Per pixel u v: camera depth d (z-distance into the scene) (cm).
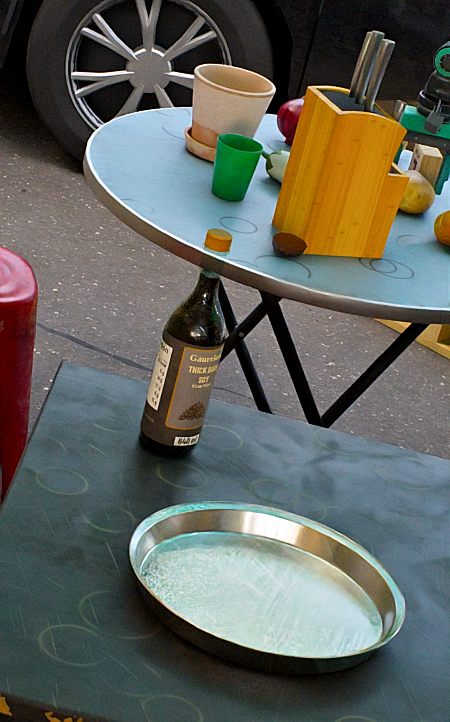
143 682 203.0
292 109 358.5
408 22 513.7
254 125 344.0
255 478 247.2
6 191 515.9
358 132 310.5
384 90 522.0
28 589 213.3
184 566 224.1
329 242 318.0
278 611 220.3
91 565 220.4
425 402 461.1
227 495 241.7
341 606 224.4
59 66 525.9
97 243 499.4
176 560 224.9
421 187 342.9
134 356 446.8
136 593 217.5
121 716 197.0
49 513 228.2
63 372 260.6
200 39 521.2
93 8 519.6
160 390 243.5
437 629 225.5
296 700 206.5
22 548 220.2
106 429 249.4
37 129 562.1
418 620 226.3
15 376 352.2
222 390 441.9
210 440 253.3
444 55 335.3
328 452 258.0
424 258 327.9
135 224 315.6
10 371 351.1
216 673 207.5
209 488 242.2
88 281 477.3
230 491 242.7
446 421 454.7
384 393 460.2
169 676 205.0
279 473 249.8
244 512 233.0
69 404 253.1
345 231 318.2
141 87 527.5
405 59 517.7
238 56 522.0
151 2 524.4
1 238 488.2
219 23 519.2
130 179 328.6
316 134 313.7
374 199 317.5
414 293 313.3
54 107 529.8
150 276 488.6
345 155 311.6
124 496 235.6
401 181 317.8
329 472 253.2
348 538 231.8
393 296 310.2
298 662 208.8
